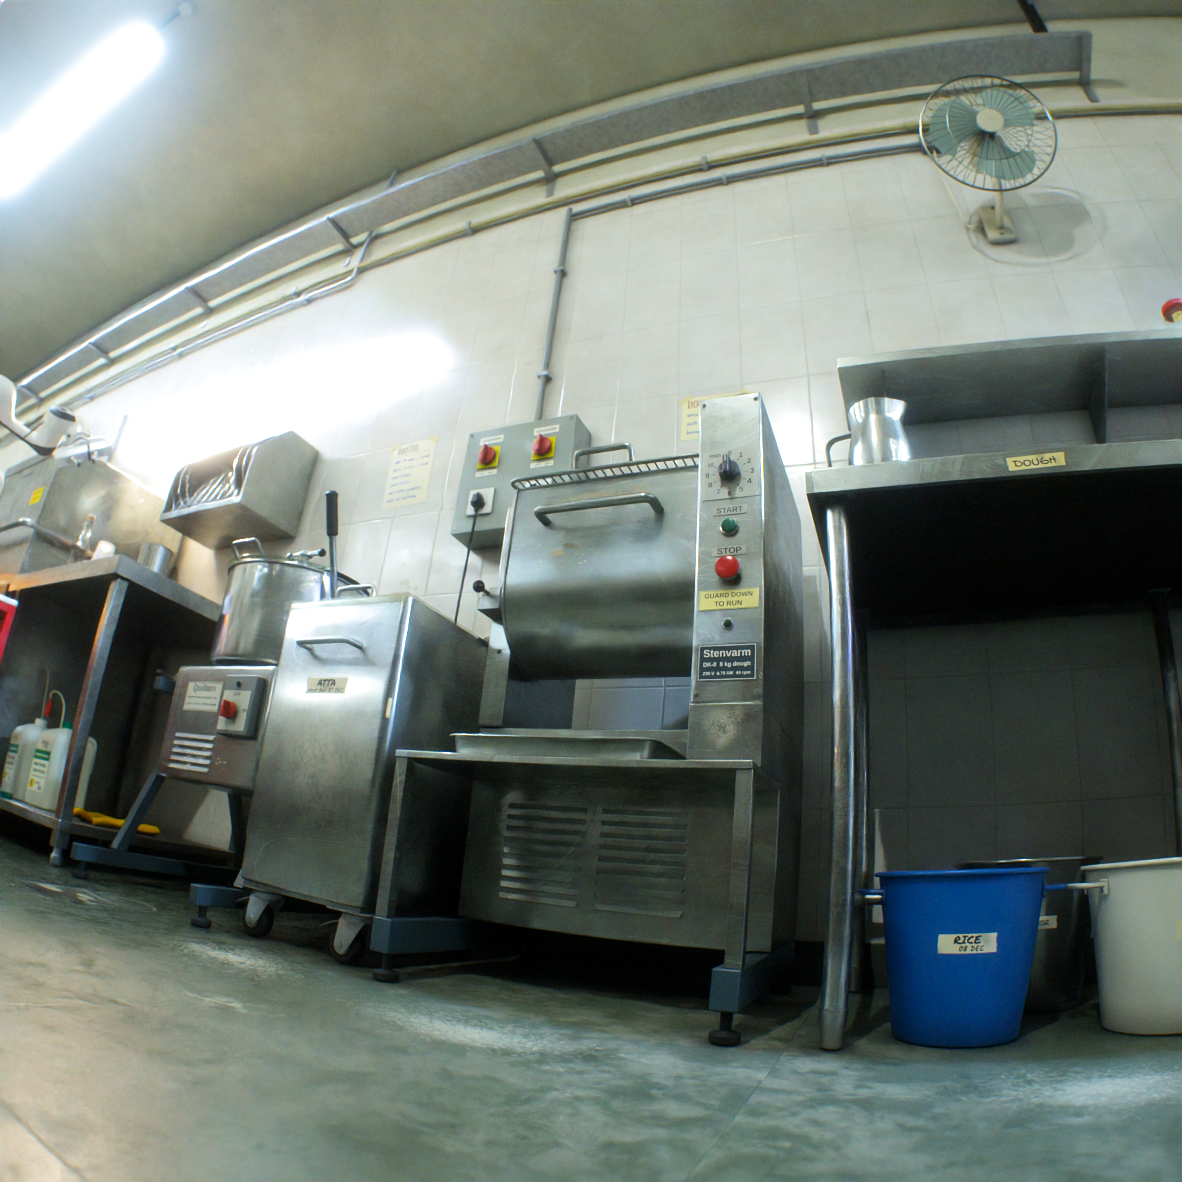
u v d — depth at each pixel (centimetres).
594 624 140.3
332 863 123.7
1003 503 112.3
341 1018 80.8
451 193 301.1
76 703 238.3
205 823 233.1
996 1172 39.6
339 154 335.8
